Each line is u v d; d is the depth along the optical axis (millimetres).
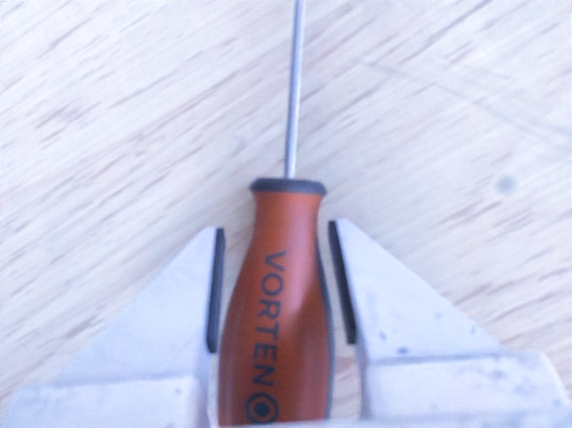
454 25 115
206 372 87
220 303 97
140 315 88
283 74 122
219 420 104
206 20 127
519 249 111
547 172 111
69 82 134
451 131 115
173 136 128
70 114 133
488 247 113
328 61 120
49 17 135
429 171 115
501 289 112
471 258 113
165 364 79
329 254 120
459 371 73
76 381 77
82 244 132
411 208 116
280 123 122
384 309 87
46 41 135
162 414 70
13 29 137
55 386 74
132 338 84
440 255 115
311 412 98
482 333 81
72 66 134
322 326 100
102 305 131
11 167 137
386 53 118
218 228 111
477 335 81
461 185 114
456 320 84
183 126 127
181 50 128
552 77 111
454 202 114
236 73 125
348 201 119
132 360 80
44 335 134
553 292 110
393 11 118
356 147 119
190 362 79
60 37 134
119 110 131
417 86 116
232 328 102
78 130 133
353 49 119
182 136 127
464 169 114
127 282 130
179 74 128
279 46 123
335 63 120
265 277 99
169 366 78
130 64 130
